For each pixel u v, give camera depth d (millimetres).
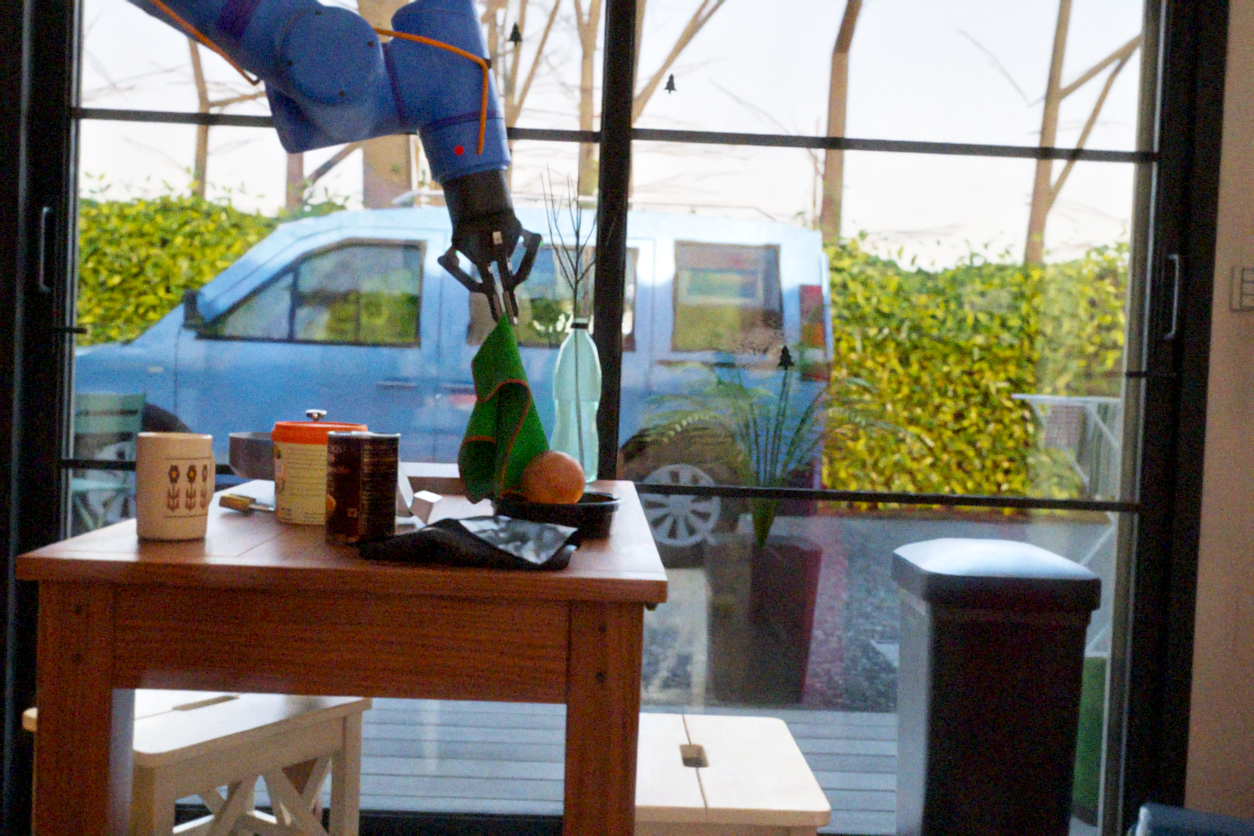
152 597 1163
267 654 1167
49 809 1160
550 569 1183
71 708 1157
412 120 1394
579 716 1170
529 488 1426
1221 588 2343
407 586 1143
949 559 2026
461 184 1397
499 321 1432
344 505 1283
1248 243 2324
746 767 1611
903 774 2170
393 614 1169
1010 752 2000
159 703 1795
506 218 1424
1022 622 1984
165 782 1597
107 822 1167
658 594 1149
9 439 2262
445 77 1373
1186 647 2333
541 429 1485
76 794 1160
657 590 1149
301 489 1427
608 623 1168
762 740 1735
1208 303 2313
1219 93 2302
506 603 1172
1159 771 2344
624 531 1494
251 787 1729
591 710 1170
